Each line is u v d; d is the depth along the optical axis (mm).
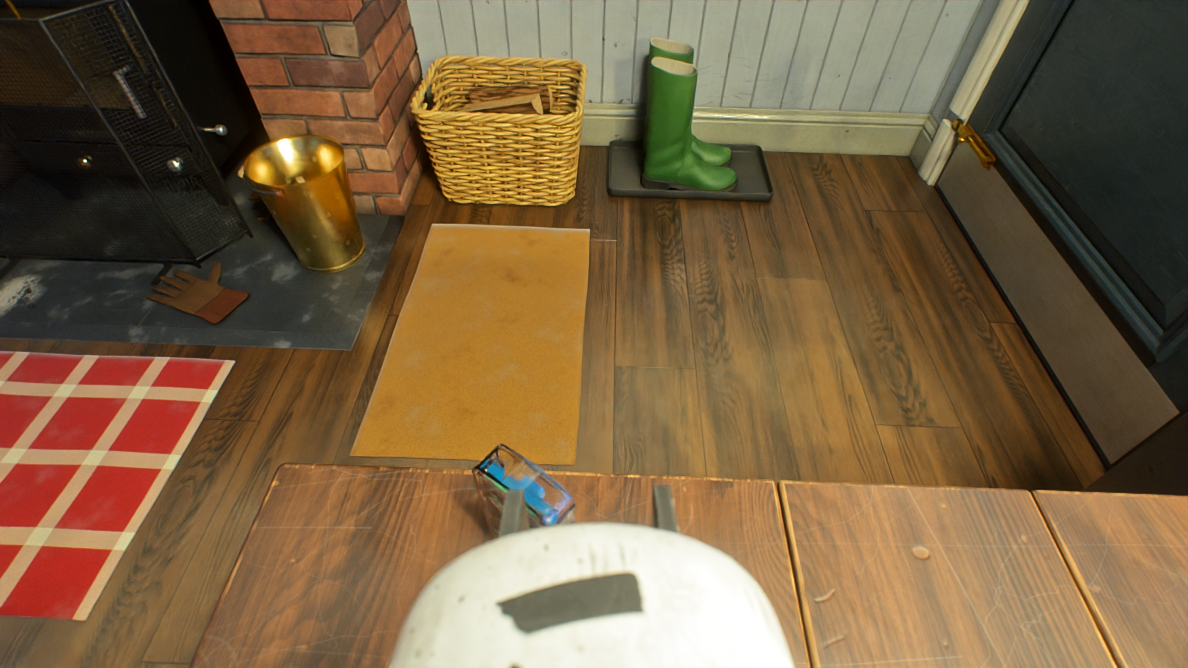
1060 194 1326
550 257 1580
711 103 1870
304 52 1350
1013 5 1481
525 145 1570
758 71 1792
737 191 1802
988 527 309
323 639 268
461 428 1216
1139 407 1110
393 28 1550
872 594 285
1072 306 1277
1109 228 1190
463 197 1729
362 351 1357
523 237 1635
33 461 1150
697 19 1686
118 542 1046
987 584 289
